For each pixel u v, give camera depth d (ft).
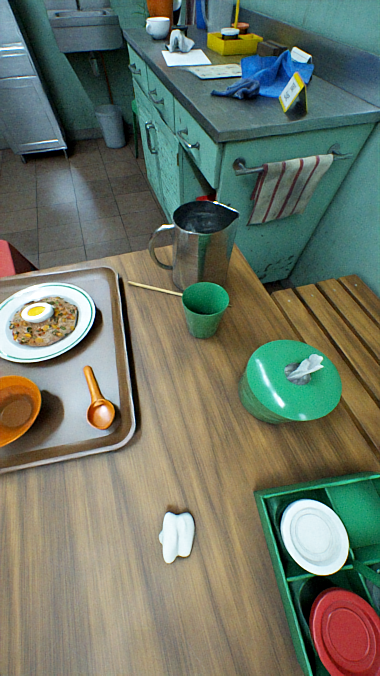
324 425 1.295
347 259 3.249
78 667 0.871
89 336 1.569
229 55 3.313
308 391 0.993
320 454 1.223
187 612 0.941
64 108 7.544
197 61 3.164
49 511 1.105
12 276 1.854
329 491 1.132
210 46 3.466
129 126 8.391
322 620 0.801
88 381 1.388
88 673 0.864
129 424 1.248
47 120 6.767
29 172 7.268
